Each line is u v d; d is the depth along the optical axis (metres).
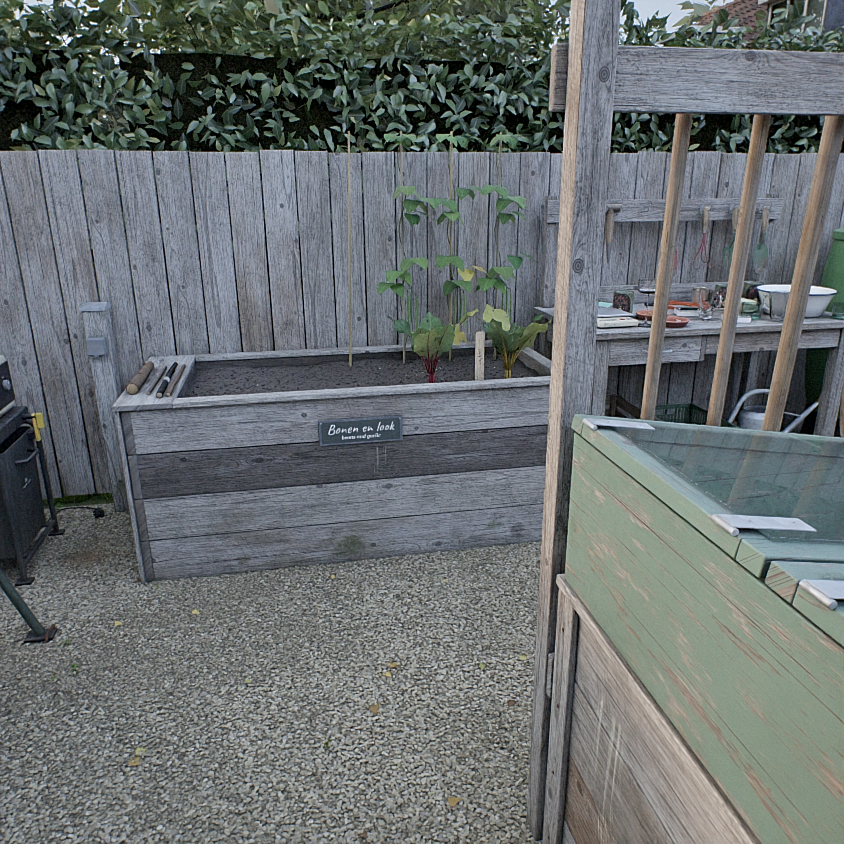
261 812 1.666
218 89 4.438
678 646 0.920
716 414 1.475
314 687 2.078
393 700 2.020
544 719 1.471
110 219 2.952
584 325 1.206
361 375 3.013
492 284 3.024
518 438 2.762
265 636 2.326
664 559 0.941
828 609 0.650
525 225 3.307
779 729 0.731
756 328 2.877
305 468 2.625
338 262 3.193
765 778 0.760
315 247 3.151
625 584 1.060
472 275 3.064
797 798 0.711
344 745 1.860
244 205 3.037
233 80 4.414
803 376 3.885
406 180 3.137
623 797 1.144
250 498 2.622
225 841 1.589
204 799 1.697
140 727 1.926
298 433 2.577
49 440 3.189
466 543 2.869
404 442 2.671
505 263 3.347
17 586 2.626
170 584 2.632
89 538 2.985
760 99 1.203
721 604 0.818
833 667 0.650
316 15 7.893
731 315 1.400
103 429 3.098
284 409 2.538
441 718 1.955
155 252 3.026
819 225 1.368
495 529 2.875
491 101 4.666
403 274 3.009
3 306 2.976
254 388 2.790
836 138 1.308
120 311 3.075
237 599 2.538
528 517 2.888
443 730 1.906
